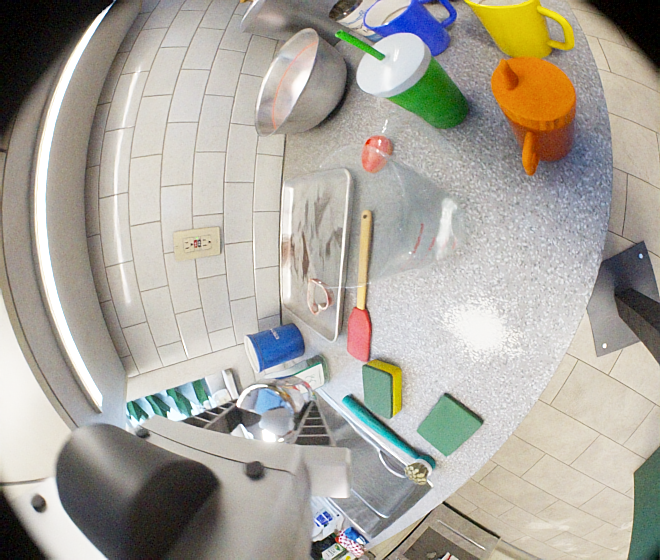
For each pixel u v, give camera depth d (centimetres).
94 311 25.5
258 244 53.5
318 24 17.4
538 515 79.3
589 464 58.3
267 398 11.3
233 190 43.2
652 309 23.8
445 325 28.0
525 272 18.9
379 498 61.0
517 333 20.9
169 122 25.0
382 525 56.4
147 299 38.0
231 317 56.0
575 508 57.4
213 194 40.4
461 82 15.4
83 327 20.1
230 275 51.5
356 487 65.0
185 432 5.9
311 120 28.5
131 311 35.7
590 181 10.6
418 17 8.6
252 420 11.0
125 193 25.9
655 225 26.3
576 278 14.7
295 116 25.7
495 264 21.3
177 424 6.3
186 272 43.2
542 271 17.5
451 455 30.9
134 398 40.4
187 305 46.0
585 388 65.9
